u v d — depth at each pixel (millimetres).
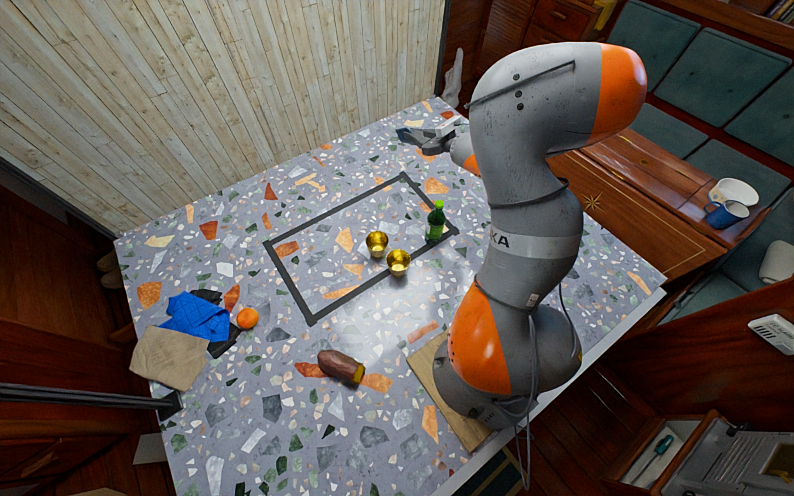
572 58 358
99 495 1299
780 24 1535
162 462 1429
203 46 883
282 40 990
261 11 902
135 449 1456
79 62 764
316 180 1285
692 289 1463
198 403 857
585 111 367
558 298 1010
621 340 1462
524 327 479
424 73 1433
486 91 395
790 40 1535
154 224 1173
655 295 1016
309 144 1350
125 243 1130
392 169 1315
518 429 823
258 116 1126
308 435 816
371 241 1076
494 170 426
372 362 910
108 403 666
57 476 1315
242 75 997
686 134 1925
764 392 1046
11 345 1146
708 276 1459
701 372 1202
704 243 1210
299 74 1101
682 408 1370
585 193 1525
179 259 1094
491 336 485
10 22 661
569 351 494
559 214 418
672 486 1087
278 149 1278
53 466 1242
